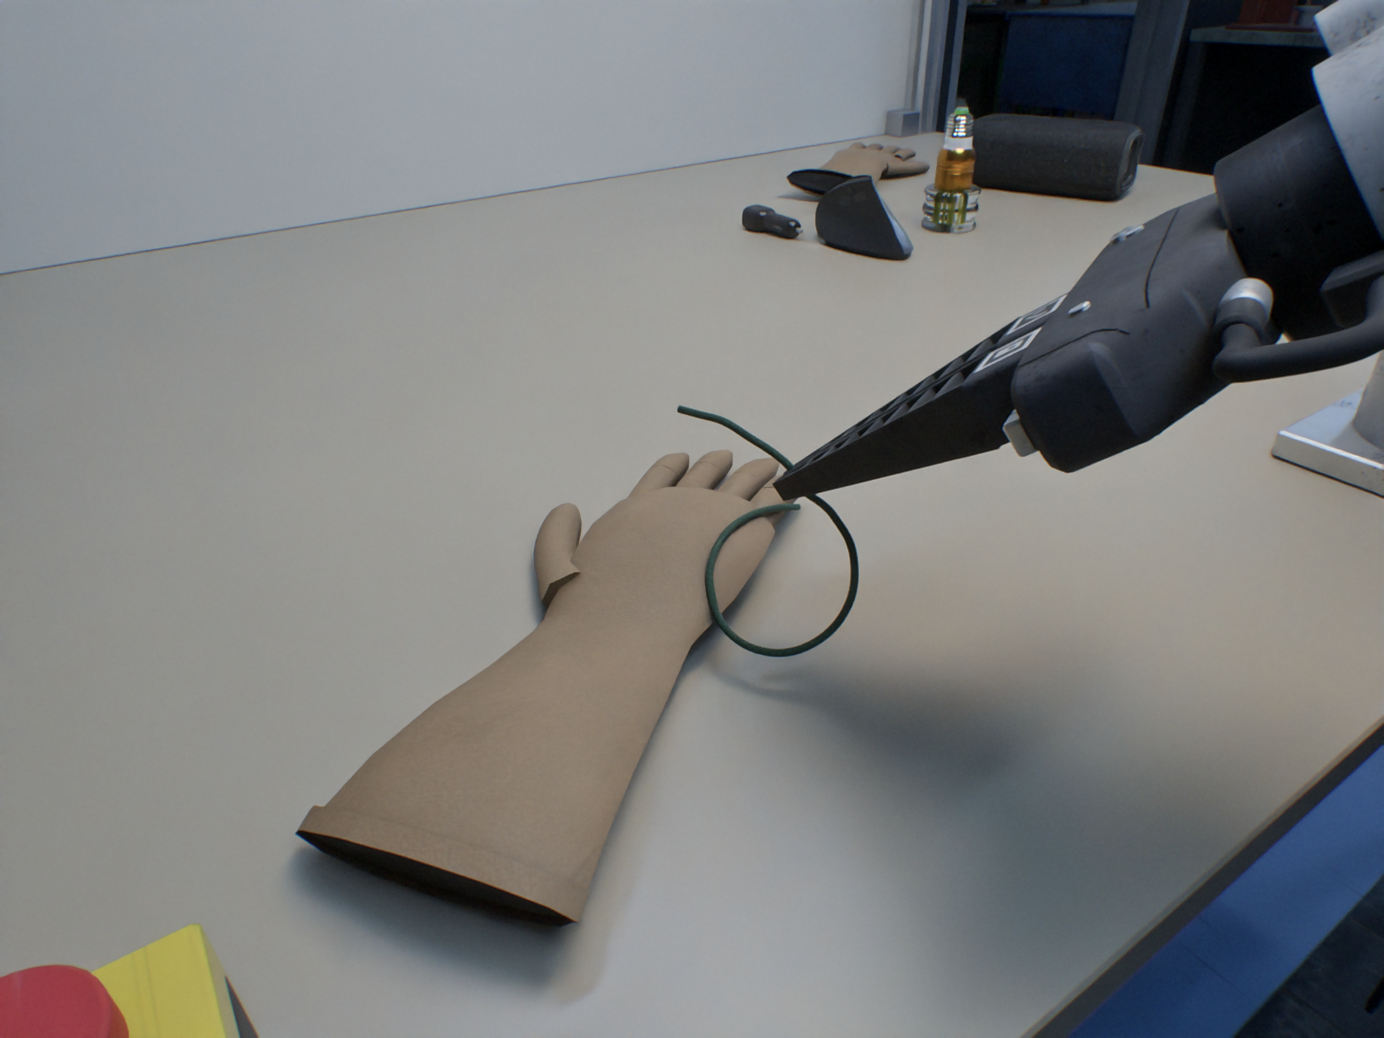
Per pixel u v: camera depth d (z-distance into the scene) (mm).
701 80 1253
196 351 710
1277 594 411
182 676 382
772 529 427
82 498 514
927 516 475
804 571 436
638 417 587
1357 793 1058
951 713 352
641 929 277
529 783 283
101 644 401
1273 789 316
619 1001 258
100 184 923
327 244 977
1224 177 230
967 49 6529
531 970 266
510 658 358
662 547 400
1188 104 2784
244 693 372
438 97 1070
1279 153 220
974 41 6535
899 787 321
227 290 844
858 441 314
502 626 405
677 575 386
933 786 321
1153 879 287
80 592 436
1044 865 293
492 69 1091
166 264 925
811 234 962
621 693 330
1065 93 3130
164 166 947
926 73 1424
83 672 386
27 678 383
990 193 1103
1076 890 284
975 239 929
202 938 220
